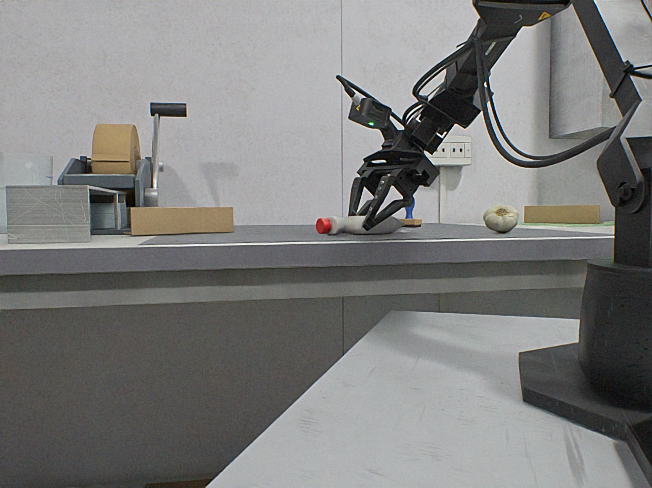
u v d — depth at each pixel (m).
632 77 0.370
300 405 0.333
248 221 1.316
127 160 1.054
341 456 0.264
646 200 0.322
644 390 0.309
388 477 0.243
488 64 0.675
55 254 0.574
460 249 0.662
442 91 0.740
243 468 0.252
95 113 1.235
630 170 0.326
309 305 1.358
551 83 1.442
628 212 0.334
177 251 0.598
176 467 1.318
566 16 1.376
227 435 1.338
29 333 1.236
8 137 1.203
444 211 1.403
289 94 1.316
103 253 0.583
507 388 0.361
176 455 1.317
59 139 1.224
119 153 1.054
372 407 0.328
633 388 0.315
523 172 1.448
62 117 1.222
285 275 0.644
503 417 0.311
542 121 1.450
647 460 0.238
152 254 0.593
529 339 0.494
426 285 0.679
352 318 1.381
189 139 1.278
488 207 1.435
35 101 1.209
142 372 1.289
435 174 0.740
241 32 1.286
